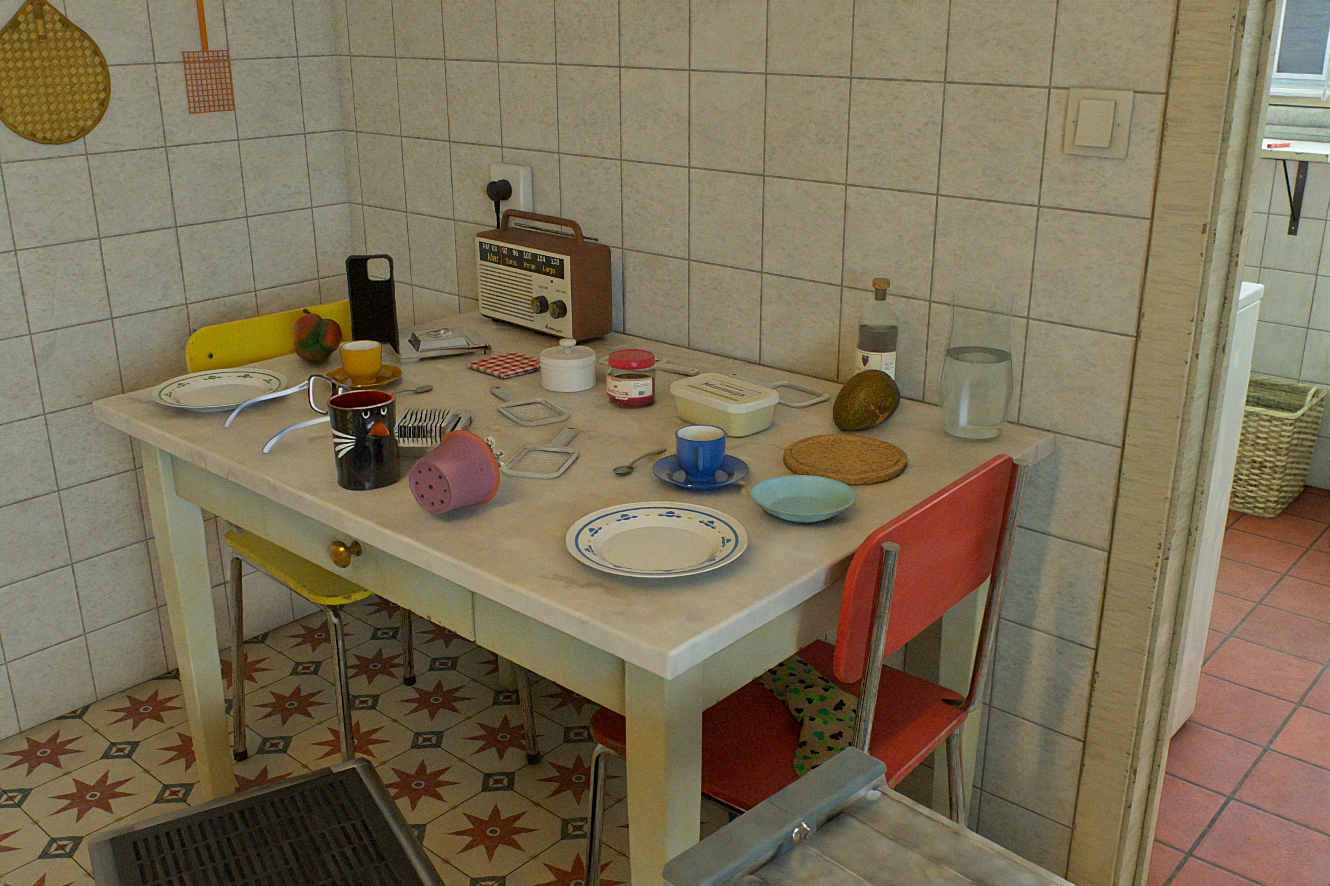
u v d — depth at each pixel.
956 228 1.700
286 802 1.357
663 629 1.137
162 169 2.302
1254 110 1.469
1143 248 1.536
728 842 0.829
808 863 0.837
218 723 1.967
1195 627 2.240
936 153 1.691
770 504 1.406
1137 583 1.644
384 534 1.354
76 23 2.126
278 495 1.488
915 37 1.666
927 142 1.695
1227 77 1.410
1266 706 2.416
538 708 2.419
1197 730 2.338
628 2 1.979
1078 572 1.711
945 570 1.391
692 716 1.218
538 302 2.059
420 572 1.432
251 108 2.409
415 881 1.235
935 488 1.462
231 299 2.469
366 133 2.521
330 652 2.626
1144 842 1.824
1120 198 1.539
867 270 1.813
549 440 1.623
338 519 1.410
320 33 2.485
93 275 2.248
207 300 2.430
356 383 1.844
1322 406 3.385
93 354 2.281
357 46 2.468
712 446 1.446
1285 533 3.202
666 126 1.994
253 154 2.434
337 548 1.482
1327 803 2.121
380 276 2.615
